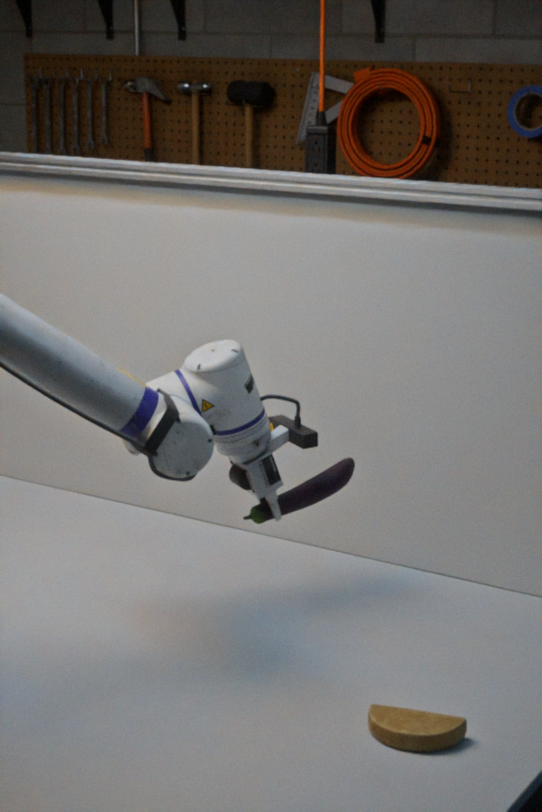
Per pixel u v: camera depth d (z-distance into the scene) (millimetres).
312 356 2569
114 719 1989
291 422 2361
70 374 2015
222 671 2140
